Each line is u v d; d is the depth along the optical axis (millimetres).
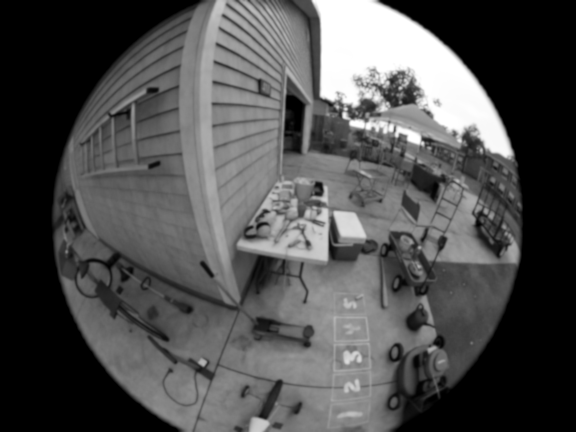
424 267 1592
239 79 787
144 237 1190
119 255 1714
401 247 1864
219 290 1276
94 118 579
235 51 612
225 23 398
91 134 565
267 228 1177
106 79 358
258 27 675
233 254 1236
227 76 665
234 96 806
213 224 885
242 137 1073
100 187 1023
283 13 883
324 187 2019
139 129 645
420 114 3698
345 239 1869
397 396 573
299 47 2047
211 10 239
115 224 1272
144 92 416
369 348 1123
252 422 354
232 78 715
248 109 1038
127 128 649
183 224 952
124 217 1120
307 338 1163
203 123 617
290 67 1812
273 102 1520
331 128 9486
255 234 1168
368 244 2266
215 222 904
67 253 471
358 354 1089
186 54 402
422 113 3729
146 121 620
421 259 1685
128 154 745
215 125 737
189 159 696
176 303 1310
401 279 1544
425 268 1569
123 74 405
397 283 1595
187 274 1291
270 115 1516
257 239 1189
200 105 554
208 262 1111
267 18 696
